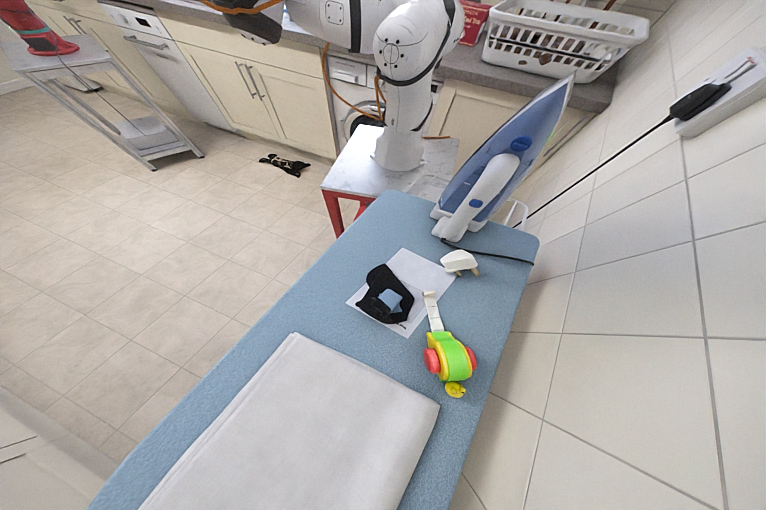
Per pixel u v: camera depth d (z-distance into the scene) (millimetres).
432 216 461
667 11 799
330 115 1266
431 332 346
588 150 659
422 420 275
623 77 781
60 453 744
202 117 1783
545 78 802
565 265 421
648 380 207
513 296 390
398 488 245
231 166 1721
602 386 238
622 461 190
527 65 800
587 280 349
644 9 828
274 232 1428
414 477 264
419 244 436
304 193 1617
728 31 420
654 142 412
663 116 437
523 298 479
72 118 1921
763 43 330
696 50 477
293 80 1149
